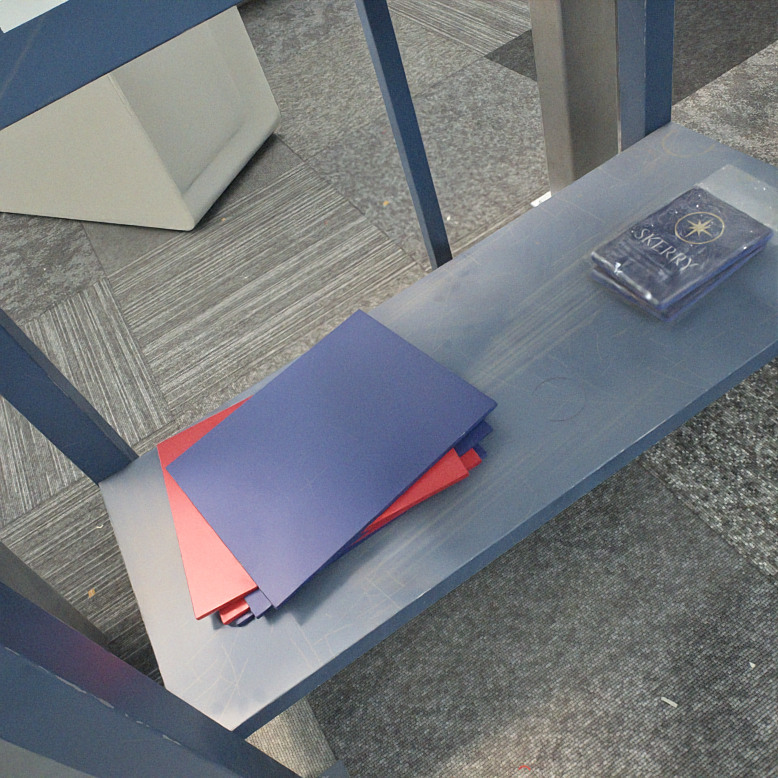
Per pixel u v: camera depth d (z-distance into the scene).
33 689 0.393
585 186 0.969
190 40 1.389
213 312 1.346
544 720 0.754
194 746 0.524
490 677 0.796
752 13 1.484
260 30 2.147
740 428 0.903
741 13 1.496
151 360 1.306
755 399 0.923
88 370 1.339
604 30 1.028
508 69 1.610
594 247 0.890
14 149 1.571
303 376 0.844
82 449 0.832
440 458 0.723
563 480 0.699
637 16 0.892
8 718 0.396
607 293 0.836
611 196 0.941
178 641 0.703
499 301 0.876
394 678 0.824
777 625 0.750
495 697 0.781
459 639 0.832
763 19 1.460
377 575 0.689
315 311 1.268
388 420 0.767
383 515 0.701
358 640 0.654
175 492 0.793
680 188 0.915
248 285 1.369
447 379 0.781
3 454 1.255
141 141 1.357
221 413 0.851
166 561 0.767
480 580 0.870
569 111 1.083
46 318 1.486
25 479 1.200
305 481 0.746
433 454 0.723
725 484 0.862
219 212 1.563
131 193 1.508
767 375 0.940
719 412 0.925
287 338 1.243
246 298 1.345
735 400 0.930
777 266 0.793
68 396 0.784
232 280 1.393
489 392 0.792
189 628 0.708
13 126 1.503
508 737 0.753
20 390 0.750
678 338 0.768
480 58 1.676
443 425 0.743
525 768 0.730
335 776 0.771
